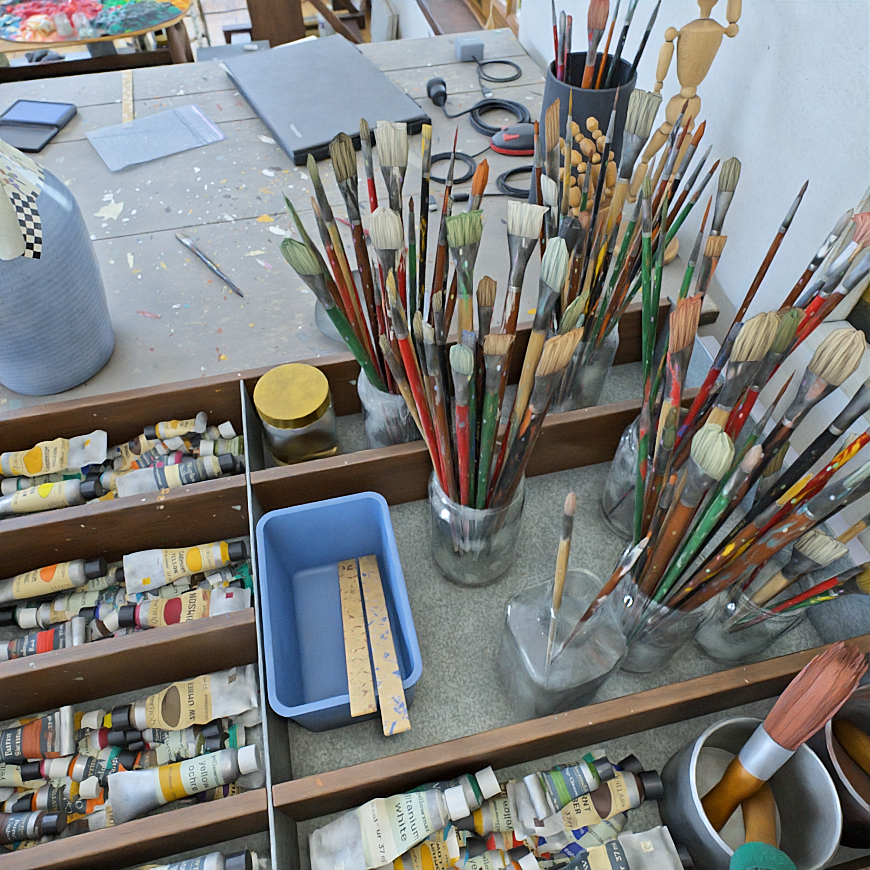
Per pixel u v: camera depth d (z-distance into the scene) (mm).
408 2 2479
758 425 428
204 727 535
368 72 1178
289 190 1004
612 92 749
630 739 547
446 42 1327
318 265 437
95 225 955
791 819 489
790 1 674
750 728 482
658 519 391
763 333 356
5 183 590
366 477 636
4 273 596
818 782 455
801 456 392
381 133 485
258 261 898
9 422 654
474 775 528
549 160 525
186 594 592
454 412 768
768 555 395
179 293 859
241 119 1143
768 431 750
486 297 458
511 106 1130
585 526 672
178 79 1241
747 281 827
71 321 682
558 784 455
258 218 959
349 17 3155
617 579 397
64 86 1229
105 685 552
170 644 517
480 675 581
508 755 491
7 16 1889
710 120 840
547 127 504
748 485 433
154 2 1959
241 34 3076
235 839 507
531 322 727
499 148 1051
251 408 703
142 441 686
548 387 381
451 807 438
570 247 420
